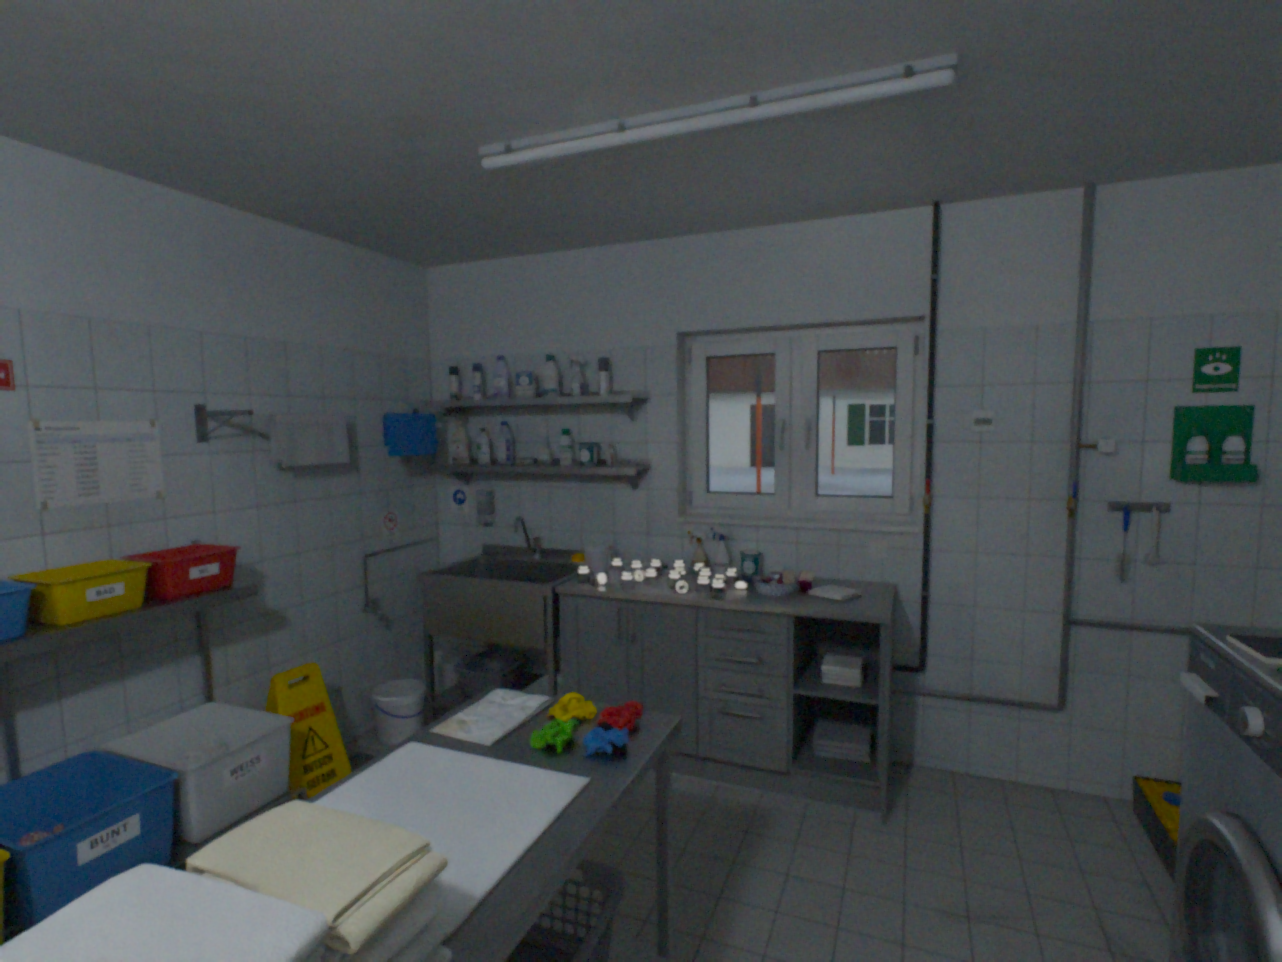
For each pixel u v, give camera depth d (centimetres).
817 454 341.7
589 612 321.6
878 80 182.7
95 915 78.9
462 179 260.2
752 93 194.2
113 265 247.7
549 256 372.2
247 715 273.1
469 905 109.8
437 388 409.2
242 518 297.8
